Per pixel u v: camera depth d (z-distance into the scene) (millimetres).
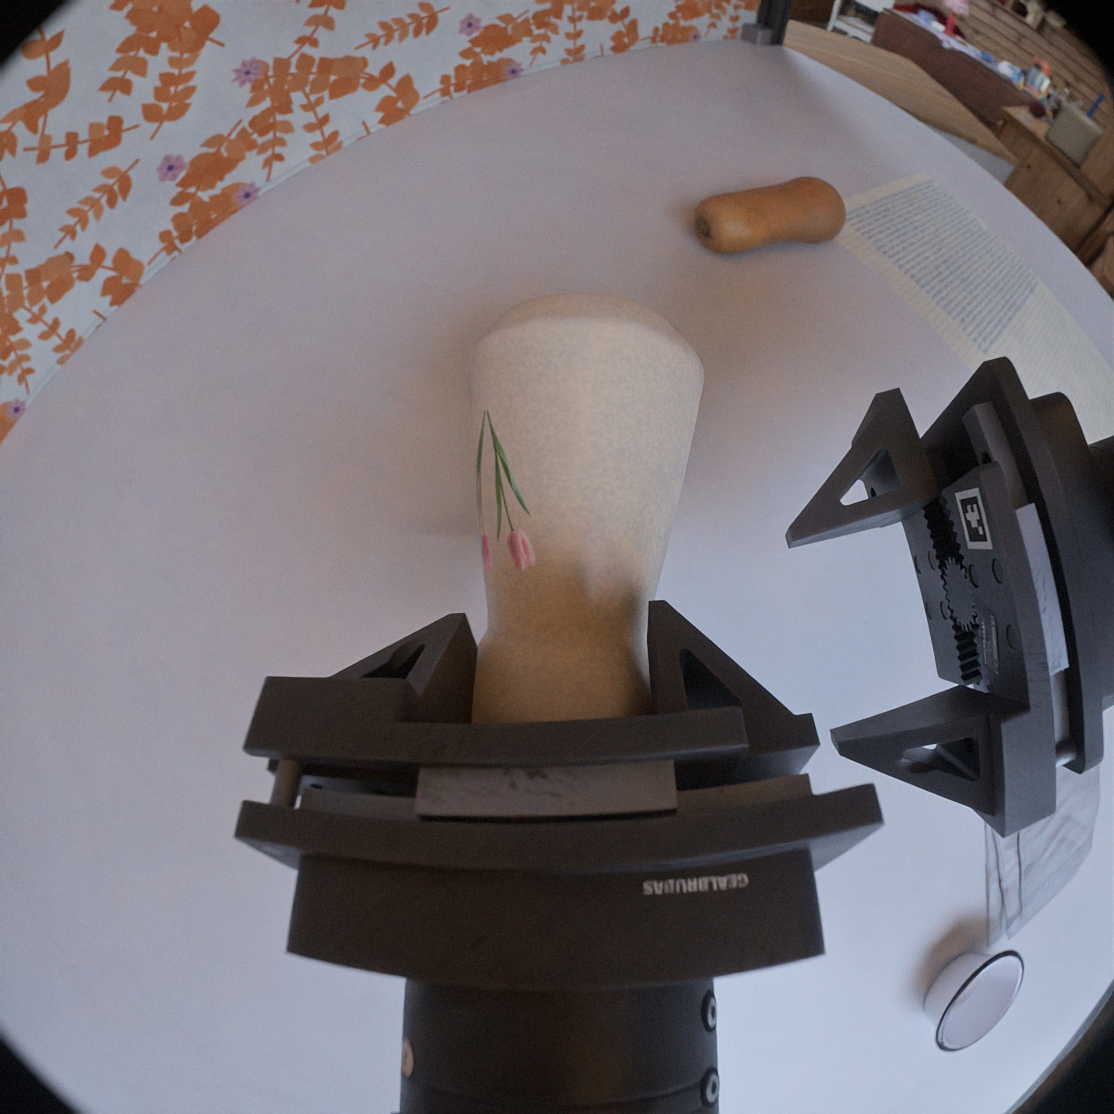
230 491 290
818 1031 186
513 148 384
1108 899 174
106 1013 173
